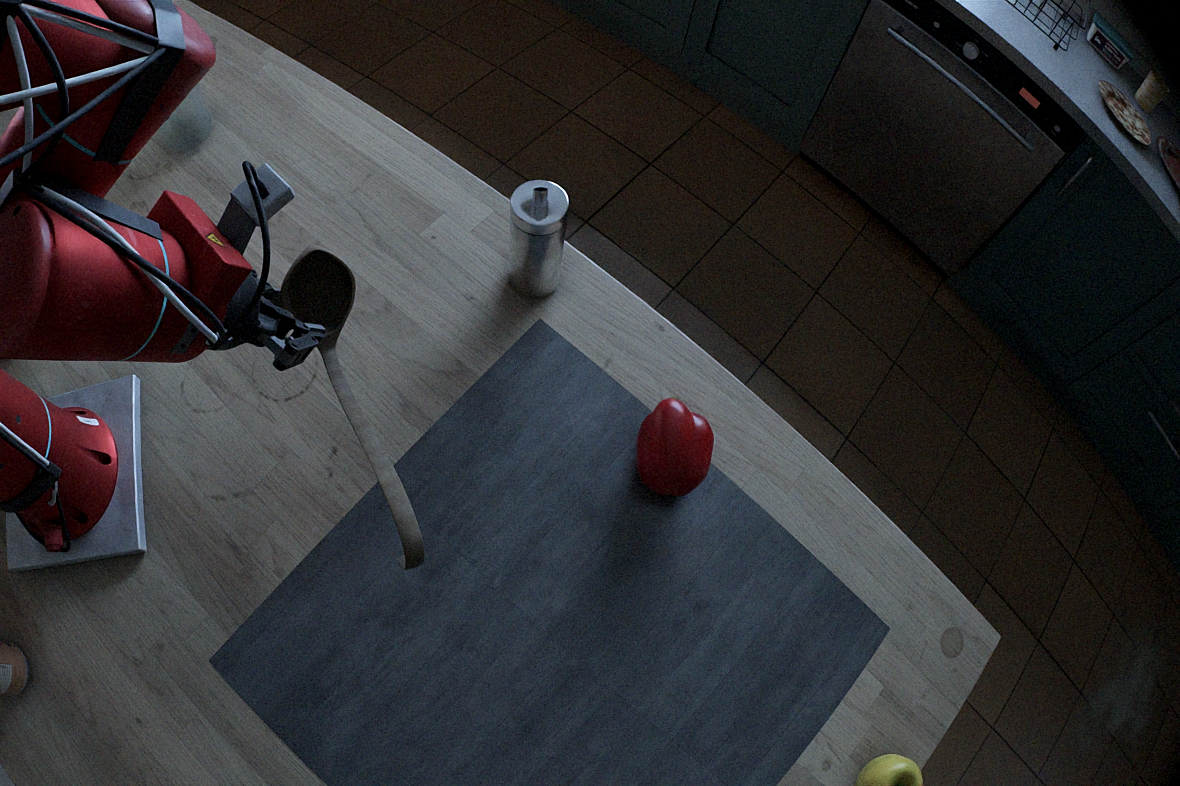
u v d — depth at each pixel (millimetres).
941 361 1750
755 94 1792
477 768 639
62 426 622
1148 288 1106
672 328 770
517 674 666
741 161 1933
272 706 654
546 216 643
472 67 2039
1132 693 1430
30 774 617
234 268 450
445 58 2054
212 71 903
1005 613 1538
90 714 644
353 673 665
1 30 230
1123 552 1570
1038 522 1610
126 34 294
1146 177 905
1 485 538
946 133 1361
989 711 1461
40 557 676
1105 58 1032
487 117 1972
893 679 655
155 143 863
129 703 650
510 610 684
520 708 656
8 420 518
